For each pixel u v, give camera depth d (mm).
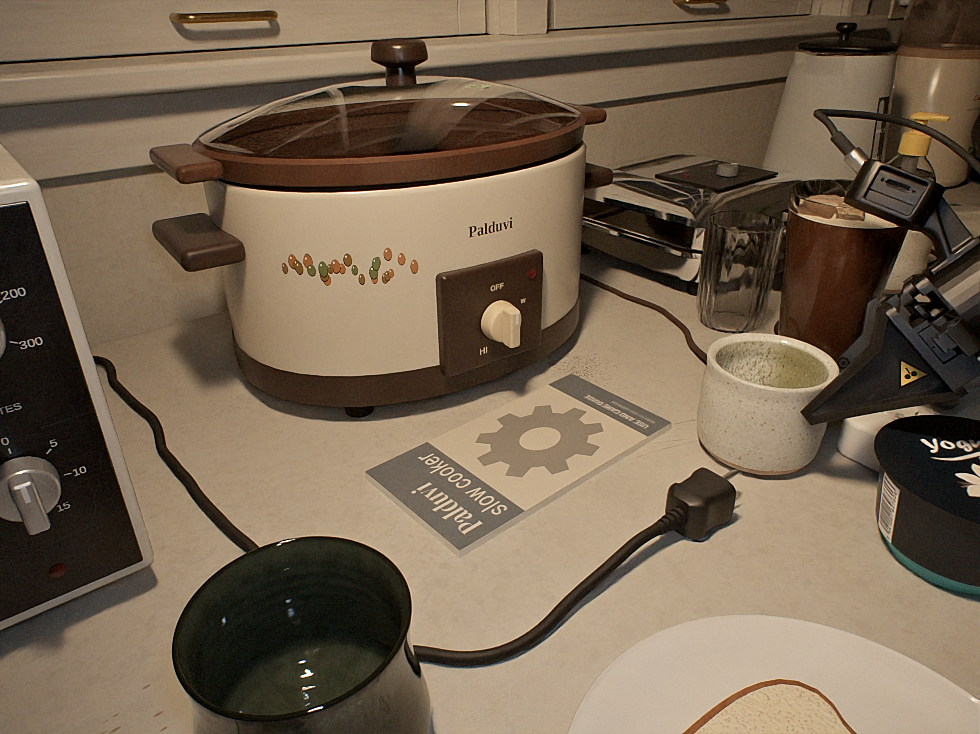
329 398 518
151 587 392
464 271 495
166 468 488
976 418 508
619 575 397
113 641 360
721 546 417
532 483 461
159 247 683
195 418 544
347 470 484
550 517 440
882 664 324
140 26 647
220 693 302
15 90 535
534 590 388
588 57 897
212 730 246
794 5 1203
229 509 450
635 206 749
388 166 450
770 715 300
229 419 542
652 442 511
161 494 463
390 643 320
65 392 318
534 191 512
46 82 544
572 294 606
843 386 422
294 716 233
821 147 902
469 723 319
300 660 332
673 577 395
